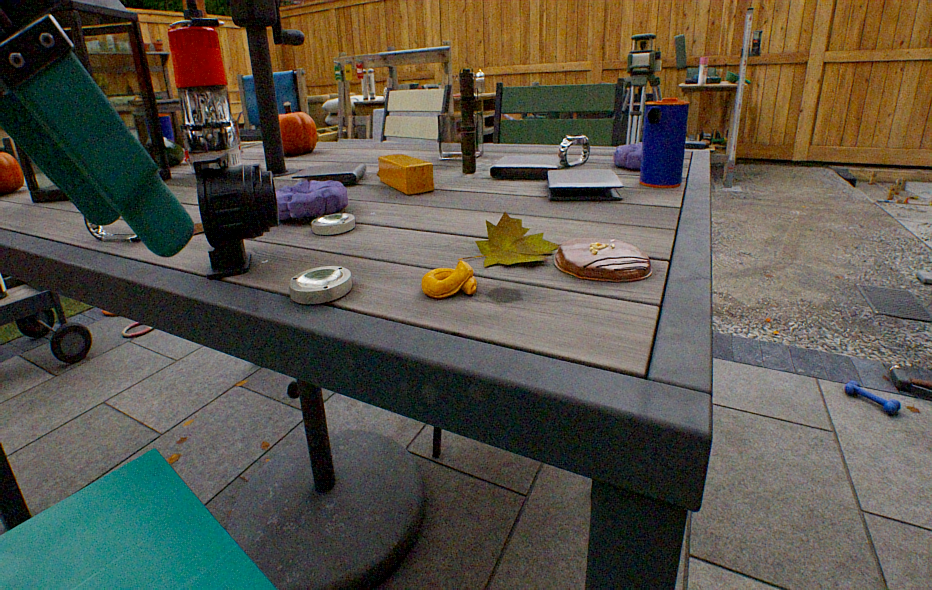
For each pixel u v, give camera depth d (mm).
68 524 415
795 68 4880
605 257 373
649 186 659
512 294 352
